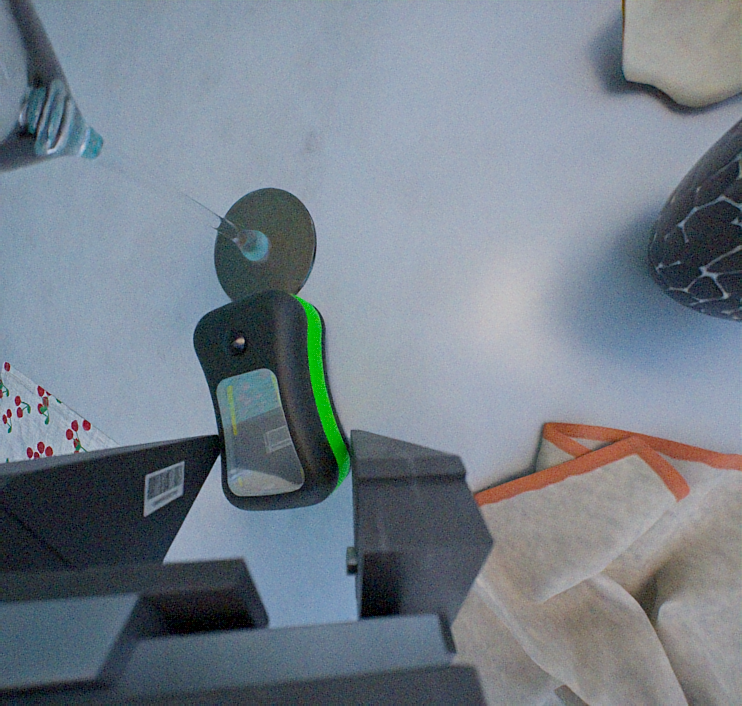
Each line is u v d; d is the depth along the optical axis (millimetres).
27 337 264
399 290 154
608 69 123
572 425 125
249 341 132
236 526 193
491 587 120
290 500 129
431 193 147
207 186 193
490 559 140
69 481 67
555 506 120
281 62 172
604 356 126
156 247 209
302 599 178
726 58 108
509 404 138
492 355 140
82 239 235
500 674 126
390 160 153
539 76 131
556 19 128
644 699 102
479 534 50
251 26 178
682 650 104
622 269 123
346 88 160
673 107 116
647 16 111
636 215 121
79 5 228
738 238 70
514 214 135
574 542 115
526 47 132
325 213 166
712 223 75
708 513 115
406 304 153
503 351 138
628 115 121
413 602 61
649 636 107
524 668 126
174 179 202
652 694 101
